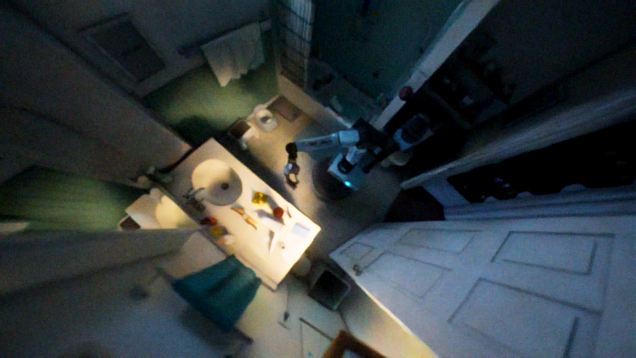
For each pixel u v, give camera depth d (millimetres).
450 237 900
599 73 827
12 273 215
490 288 495
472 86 1425
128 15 698
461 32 745
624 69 724
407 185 2364
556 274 417
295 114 2363
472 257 662
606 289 322
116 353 262
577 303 332
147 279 435
